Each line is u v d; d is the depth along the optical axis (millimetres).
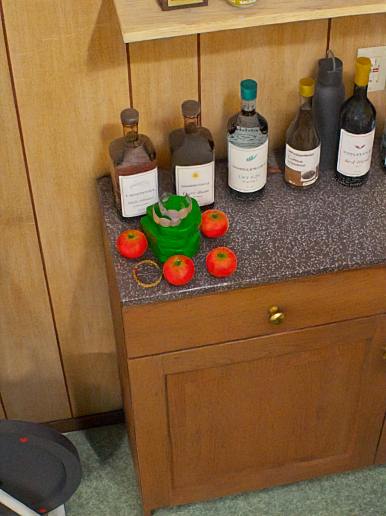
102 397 2700
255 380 2193
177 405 2207
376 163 2138
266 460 2452
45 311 2404
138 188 1953
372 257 1953
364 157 2026
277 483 2546
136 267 1941
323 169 2126
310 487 2643
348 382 2280
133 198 1967
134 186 1946
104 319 2470
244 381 2187
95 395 2687
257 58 1993
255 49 1976
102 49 1900
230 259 1892
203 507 2608
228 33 1934
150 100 2015
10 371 2541
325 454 2500
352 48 2022
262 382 2204
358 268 1979
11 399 2626
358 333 2147
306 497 2622
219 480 2482
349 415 2393
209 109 2063
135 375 2089
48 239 2234
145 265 1947
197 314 1987
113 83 1965
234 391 2207
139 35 1656
